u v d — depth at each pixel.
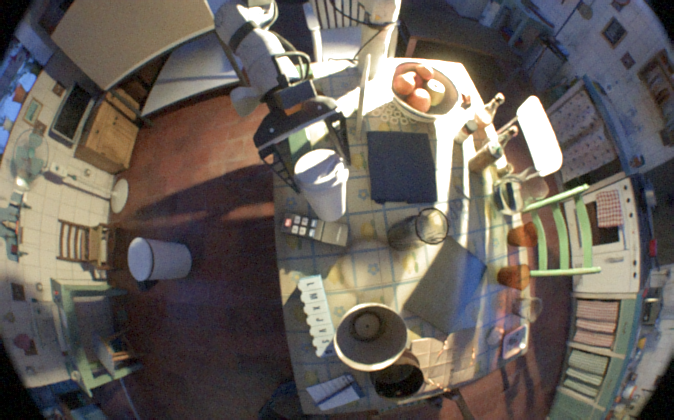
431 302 0.481
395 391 0.381
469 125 0.516
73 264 0.755
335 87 0.664
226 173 1.400
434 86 0.555
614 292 0.525
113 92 0.923
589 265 0.390
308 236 0.518
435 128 0.620
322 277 0.515
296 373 0.445
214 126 1.513
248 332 1.126
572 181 1.201
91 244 0.886
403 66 0.577
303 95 0.221
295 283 0.511
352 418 0.947
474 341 0.448
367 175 0.581
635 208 0.414
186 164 1.432
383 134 0.601
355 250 0.531
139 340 1.033
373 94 0.654
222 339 1.104
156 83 1.449
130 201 1.365
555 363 0.885
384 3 0.380
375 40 0.511
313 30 0.925
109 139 1.124
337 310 0.493
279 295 1.194
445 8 2.072
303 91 0.219
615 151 0.588
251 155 1.430
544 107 1.447
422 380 0.355
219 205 1.341
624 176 0.521
